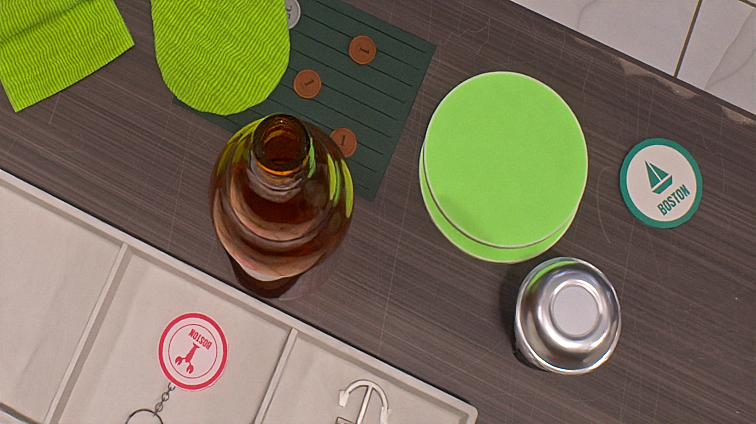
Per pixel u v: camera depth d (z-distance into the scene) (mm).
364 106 863
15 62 885
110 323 821
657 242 821
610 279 815
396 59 872
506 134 835
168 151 862
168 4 891
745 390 787
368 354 810
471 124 839
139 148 864
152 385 807
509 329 809
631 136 845
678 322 804
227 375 806
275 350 810
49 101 878
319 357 806
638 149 837
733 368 792
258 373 805
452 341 809
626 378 794
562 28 873
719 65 1782
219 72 870
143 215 848
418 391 775
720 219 823
